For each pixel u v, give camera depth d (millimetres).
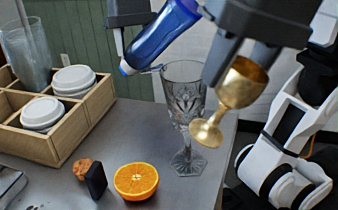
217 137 322
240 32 222
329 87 806
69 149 533
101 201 445
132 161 517
